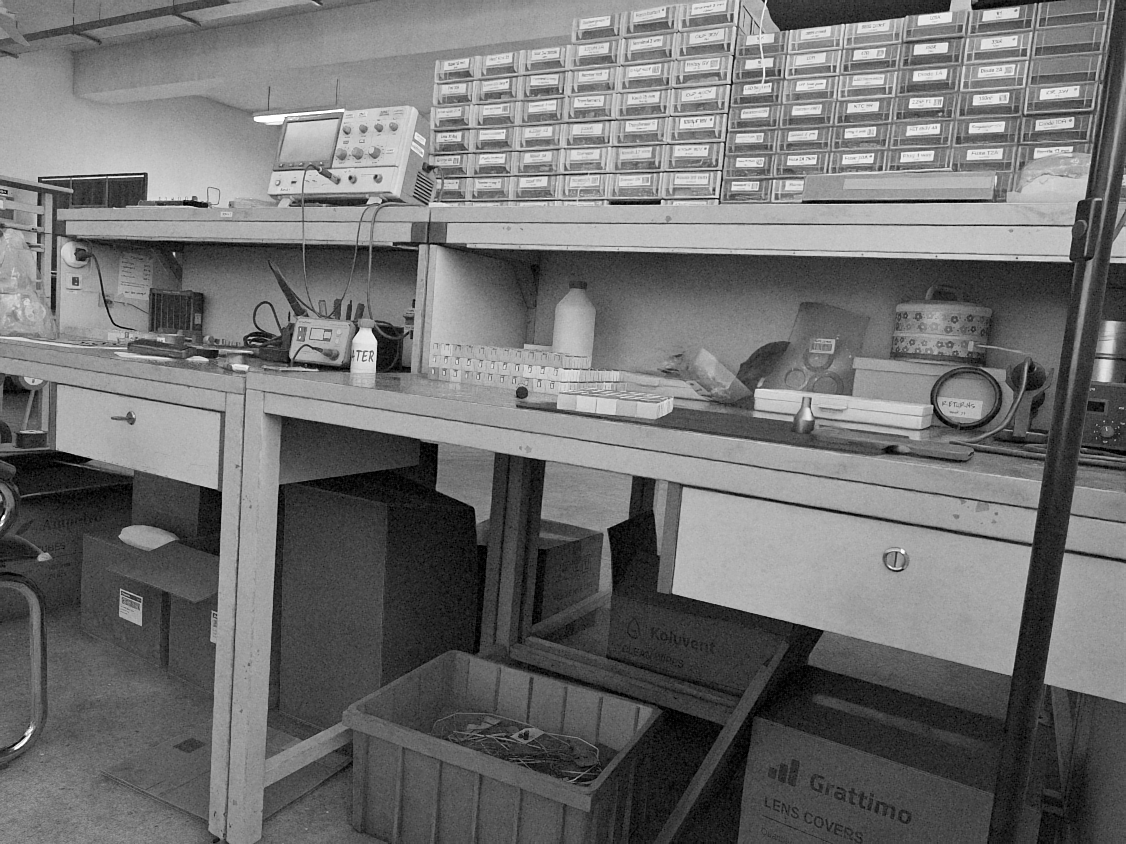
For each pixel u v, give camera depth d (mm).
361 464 1561
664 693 1777
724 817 1584
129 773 1540
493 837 1314
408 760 1375
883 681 2343
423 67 5938
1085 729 1386
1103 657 723
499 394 1214
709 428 923
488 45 5370
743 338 1642
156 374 1353
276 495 1276
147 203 2077
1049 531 538
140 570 1804
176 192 8699
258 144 9520
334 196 1751
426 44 5603
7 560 1489
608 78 1666
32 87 7352
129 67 7219
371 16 5830
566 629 2460
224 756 1318
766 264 1612
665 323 1723
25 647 2075
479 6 5374
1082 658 731
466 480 4957
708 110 1653
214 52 6663
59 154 7625
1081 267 524
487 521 2692
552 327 1860
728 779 1632
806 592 849
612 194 1625
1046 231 1075
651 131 1657
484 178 1772
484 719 1647
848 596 828
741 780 1728
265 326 2325
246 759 1293
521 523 1944
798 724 1335
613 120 1611
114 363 1409
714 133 1631
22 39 5920
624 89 1613
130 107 8151
